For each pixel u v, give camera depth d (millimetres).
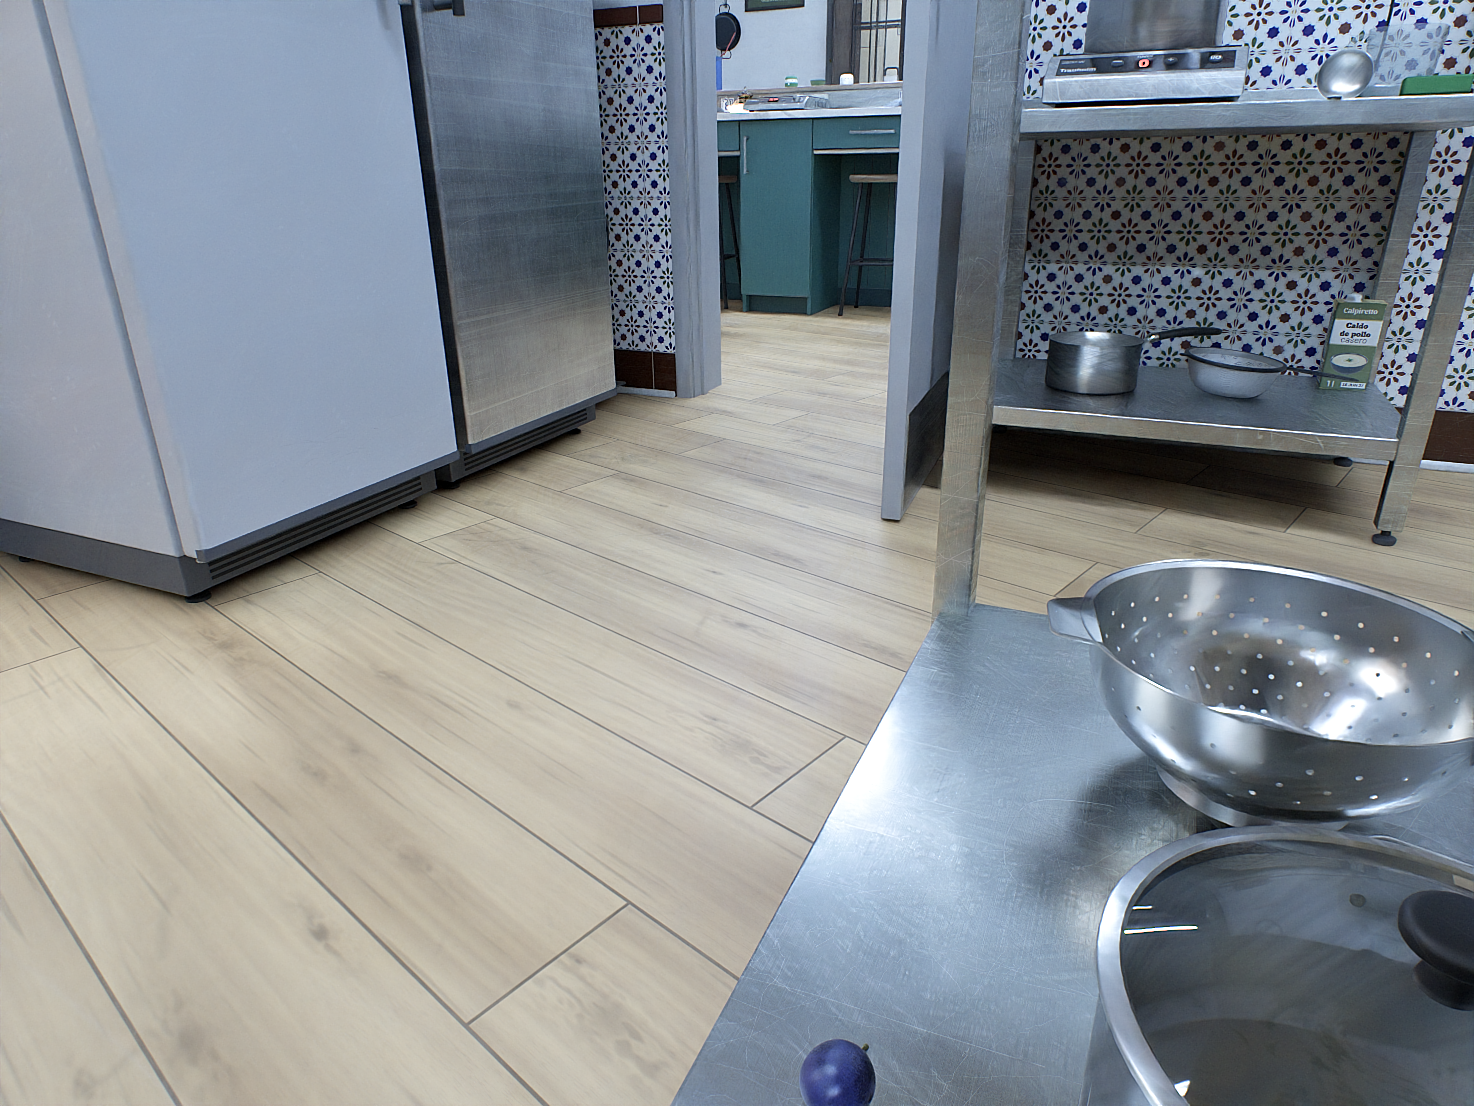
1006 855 644
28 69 1226
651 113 2624
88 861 969
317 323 1569
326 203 1551
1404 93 1552
